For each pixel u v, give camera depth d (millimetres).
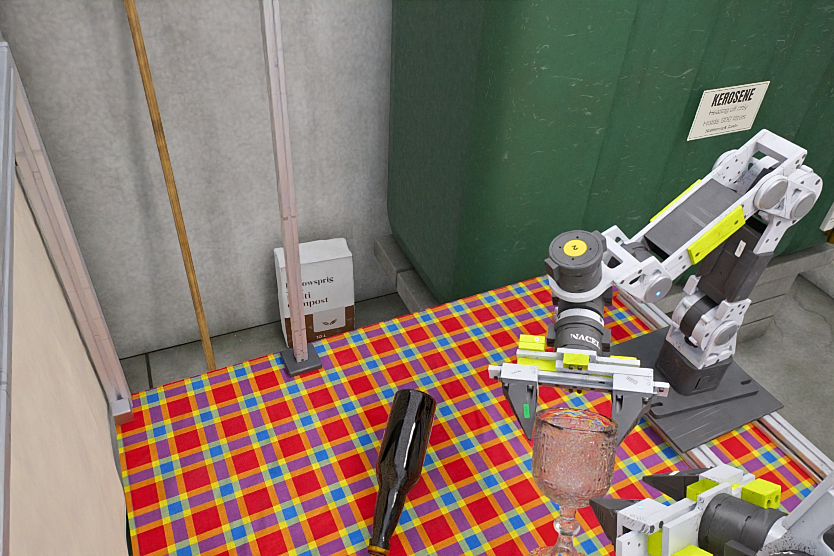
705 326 950
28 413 527
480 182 1358
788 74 1463
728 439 1036
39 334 645
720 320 932
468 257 1492
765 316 2252
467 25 1245
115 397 1001
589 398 1090
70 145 1629
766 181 773
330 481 939
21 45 1455
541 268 1521
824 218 1926
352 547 861
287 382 1086
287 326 2106
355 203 2102
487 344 1182
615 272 761
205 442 982
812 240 1982
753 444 1030
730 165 822
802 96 1532
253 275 2109
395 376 1108
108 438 956
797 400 2097
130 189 1762
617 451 1006
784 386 2144
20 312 580
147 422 1007
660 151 1443
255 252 2057
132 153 1705
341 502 913
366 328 1200
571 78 1215
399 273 1918
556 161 1330
